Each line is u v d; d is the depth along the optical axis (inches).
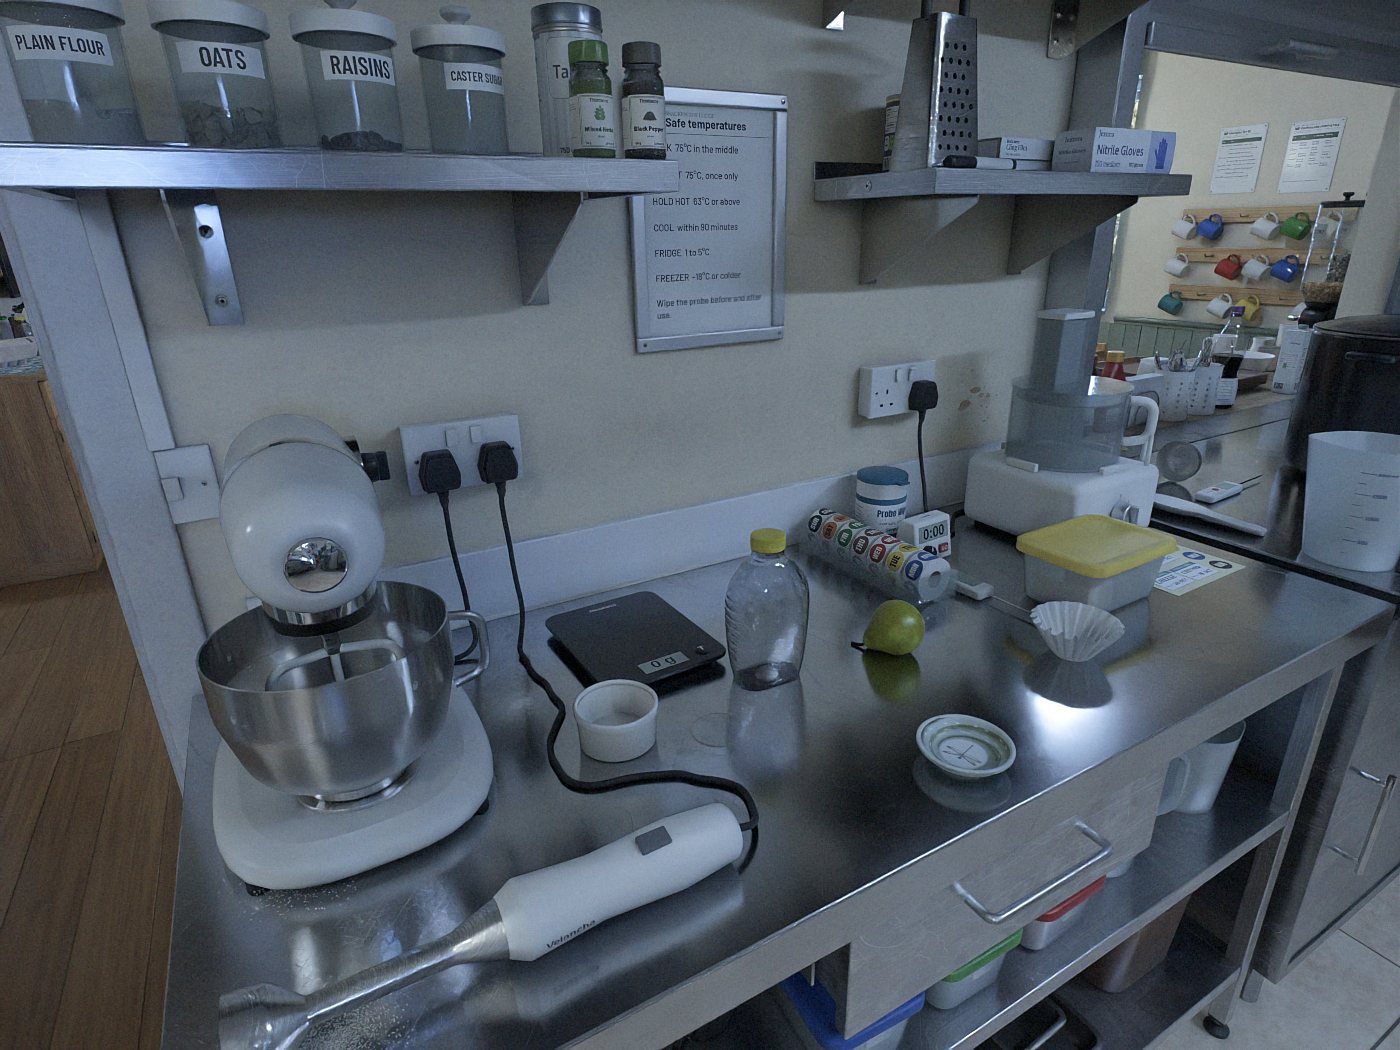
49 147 21.73
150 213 30.88
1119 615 42.34
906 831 27.52
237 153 23.86
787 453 50.69
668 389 44.89
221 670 26.86
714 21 39.83
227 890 25.58
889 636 37.57
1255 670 36.93
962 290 54.13
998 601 44.17
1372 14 63.77
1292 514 56.32
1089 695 35.23
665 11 38.47
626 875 23.50
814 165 45.13
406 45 33.48
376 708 24.40
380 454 31.47
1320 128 138.35
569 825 28.10
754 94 41.61
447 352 38.14
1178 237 162.81
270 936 23.86
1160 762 33.68
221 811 27.34
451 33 28.26
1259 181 148.16
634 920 24.17
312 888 25.59
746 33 40.87
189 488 34.02
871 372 50.50
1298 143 141.58
